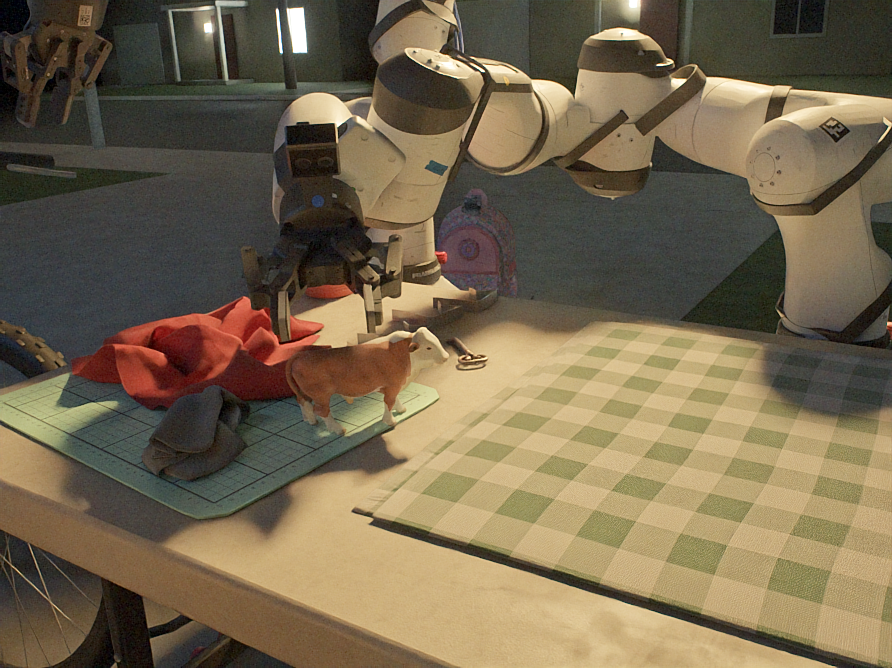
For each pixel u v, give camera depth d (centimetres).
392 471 63.6
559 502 57.5
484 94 85.3
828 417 68.5
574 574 50.0
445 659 44.0
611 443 65.7
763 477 59.7
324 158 67.7
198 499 60.2
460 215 331.5
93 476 64.6
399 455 66.0
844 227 85.6
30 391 80.9
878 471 59.9
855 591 47.2
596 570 50.2
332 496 60.4
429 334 69.2
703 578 49.0
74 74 92.3
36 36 85.7
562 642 44.8
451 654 44.3
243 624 51.6
